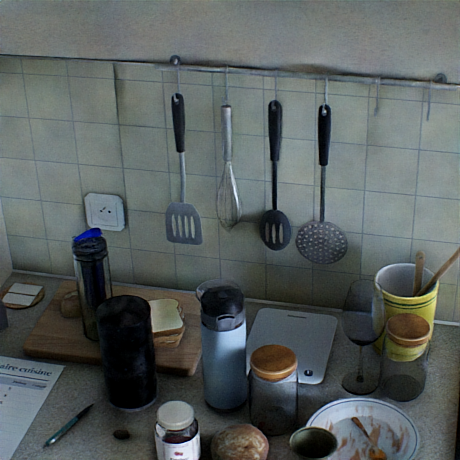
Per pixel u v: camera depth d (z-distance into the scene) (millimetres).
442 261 1889
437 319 1964
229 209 1947
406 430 1670
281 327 1940
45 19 1832
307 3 1690
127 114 1888
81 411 1747
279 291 2024
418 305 1781
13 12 1840
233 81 1795
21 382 1834
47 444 1677
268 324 1950
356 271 1951
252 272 2015
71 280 2138
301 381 1796
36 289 2098
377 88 1682
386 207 1856
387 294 1786
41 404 1777
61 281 2136
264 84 1783
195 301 2020
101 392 1806
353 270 1951
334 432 1686
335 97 1762
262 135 1840
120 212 2005
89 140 1942
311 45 1730
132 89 1856
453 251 1871
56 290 2106
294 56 1749
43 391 1810
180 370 1836
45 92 1907
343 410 1724
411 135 1764
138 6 1771
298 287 2007
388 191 1837
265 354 1651
